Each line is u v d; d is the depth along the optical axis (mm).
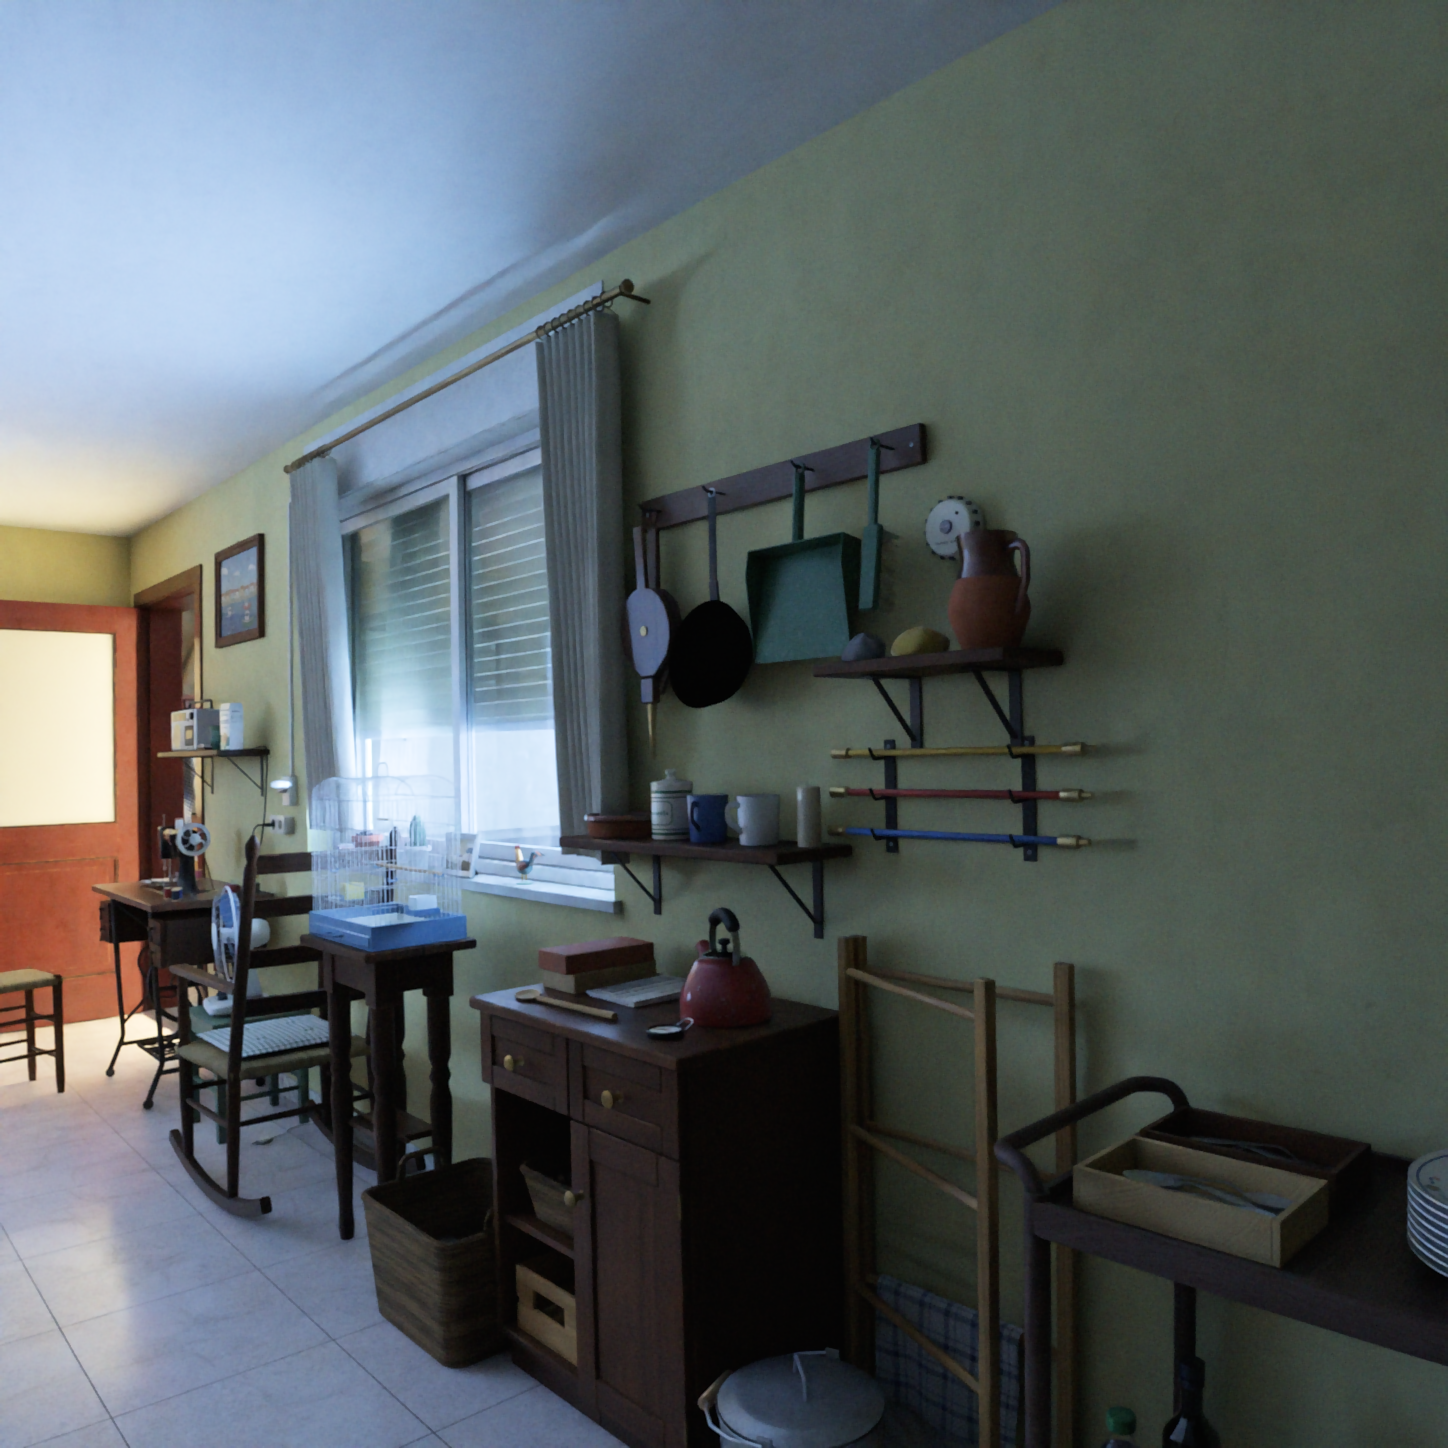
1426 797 1327
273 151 2066
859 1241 1953
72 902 5186
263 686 4191
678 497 2351
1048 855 1720
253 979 3730
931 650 1751
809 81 1898
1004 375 1777
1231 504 1507
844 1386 1640
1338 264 1397
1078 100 1671
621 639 2412
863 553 1878
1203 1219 1152
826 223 2061
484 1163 2633
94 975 5236
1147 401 1596
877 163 1969
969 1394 1770
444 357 3146
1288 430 1448
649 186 2257
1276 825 1463
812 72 1872
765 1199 1864
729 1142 1811
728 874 2262
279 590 4072
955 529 1807
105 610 5325
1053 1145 1710
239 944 2885
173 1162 3353
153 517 5183
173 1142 3306
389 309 2850
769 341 2174
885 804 1957
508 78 1866
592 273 2613
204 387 3393
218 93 1867
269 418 3734
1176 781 1567
